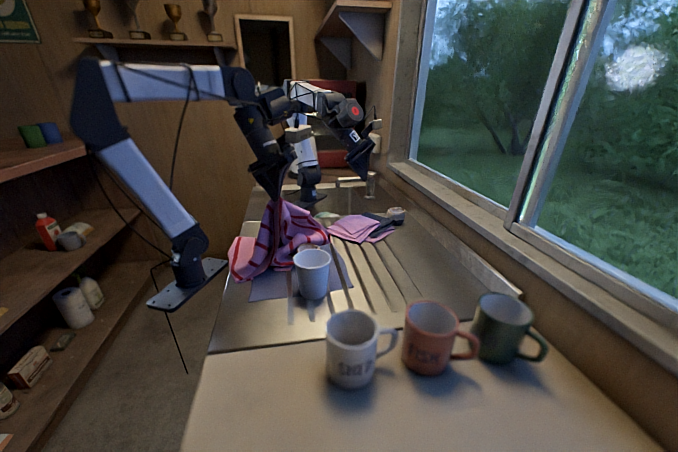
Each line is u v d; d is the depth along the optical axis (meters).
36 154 1.292
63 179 1.877
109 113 0.451
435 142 8.125
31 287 1.239
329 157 1.659
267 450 0.371
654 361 0.381
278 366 0.483
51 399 1.260
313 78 1.940
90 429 1.245
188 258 0.617
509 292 0.608
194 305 1.963
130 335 1.721
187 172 2.078
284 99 0.632
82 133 0.441
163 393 1.394
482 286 0.684
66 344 1.515
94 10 1.507
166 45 1.598
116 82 0.451
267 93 0.610
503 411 0.417
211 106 1.913
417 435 0.388
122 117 1.856
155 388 1.417
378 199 1.226
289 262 0.739
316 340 0.542
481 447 0.375
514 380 0.462
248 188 2.206
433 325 0.506
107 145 0.464
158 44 1.564
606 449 0.374
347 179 1.180
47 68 1.682
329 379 0.462
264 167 0.640
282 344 0.531
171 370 1.508
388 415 0.411
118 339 1.693
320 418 0.407
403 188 1.158
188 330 1.759
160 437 1.218
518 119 6.691
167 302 0.609
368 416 0.410
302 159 1.080
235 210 2.269
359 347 0.401
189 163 2.052
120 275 2.101
